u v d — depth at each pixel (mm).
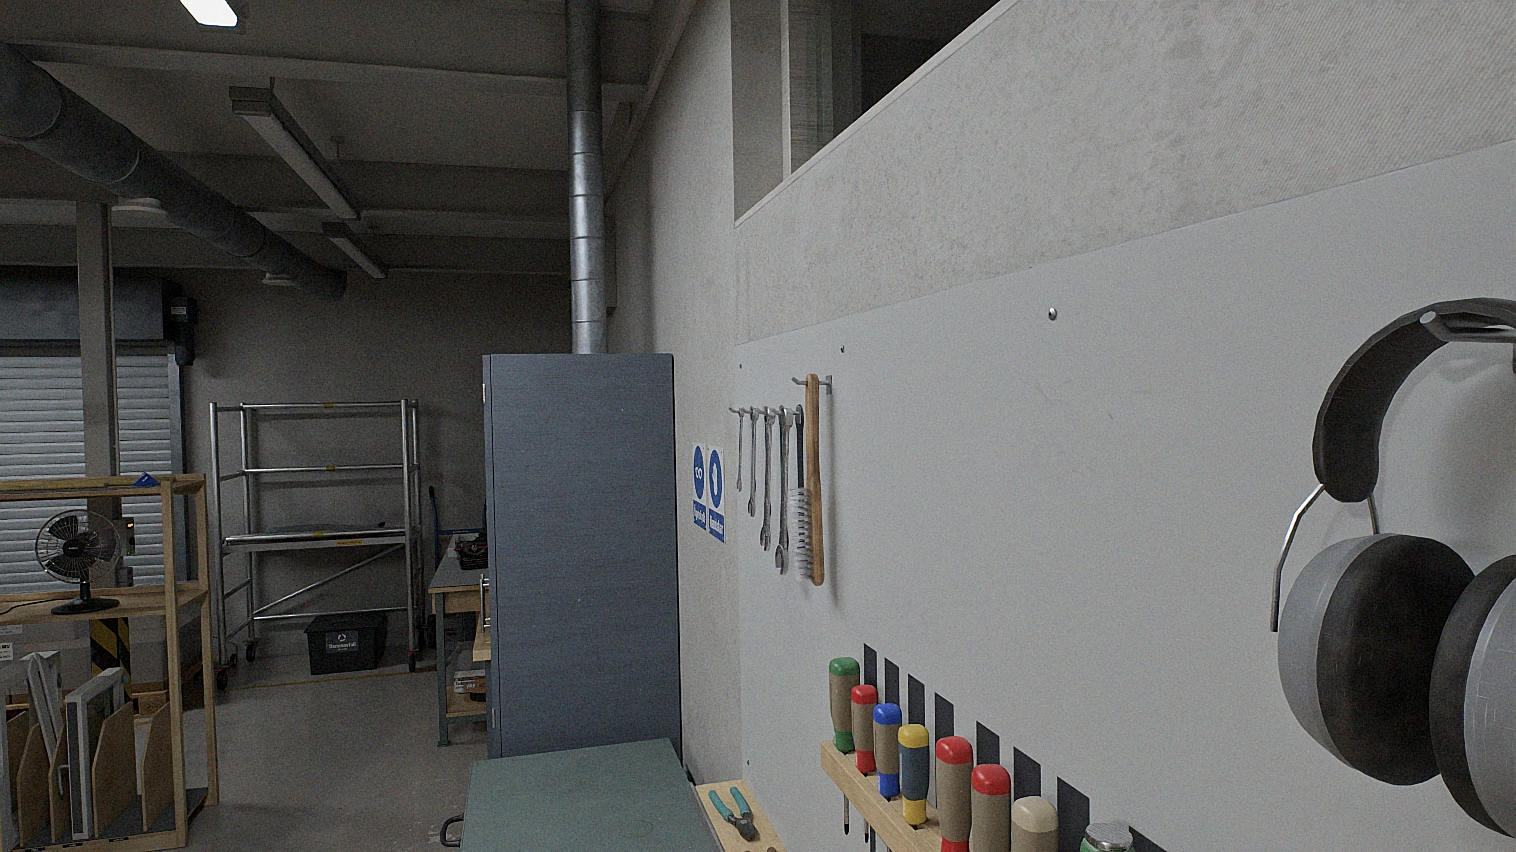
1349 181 440
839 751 981
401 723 4945
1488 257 349
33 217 5164
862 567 1009
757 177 1688
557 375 2274
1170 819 532
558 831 1795
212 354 6174
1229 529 483
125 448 5985
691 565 2190
